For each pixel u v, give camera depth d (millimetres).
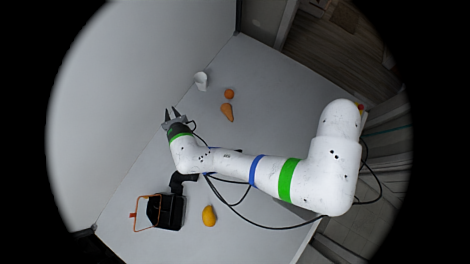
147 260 829
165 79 790
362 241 1566
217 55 1098
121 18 424
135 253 837
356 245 1560
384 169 1297
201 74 971
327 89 1038
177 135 595
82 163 592
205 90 1030
